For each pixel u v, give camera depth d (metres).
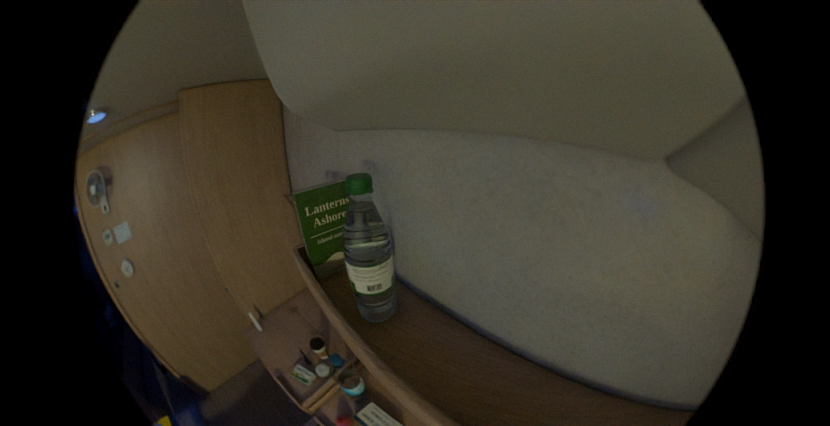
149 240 0.481
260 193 0.815
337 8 0.089
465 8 0.062
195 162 0.510
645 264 0.103
